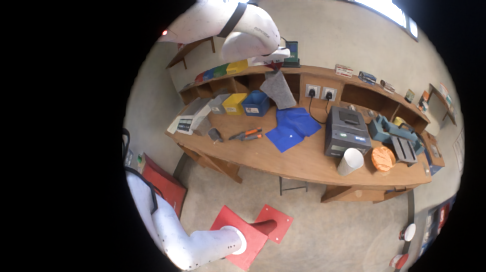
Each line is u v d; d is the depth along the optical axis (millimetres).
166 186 591
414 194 792
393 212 864
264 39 116
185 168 1251
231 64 555
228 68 546
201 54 501
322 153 471
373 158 376
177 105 968
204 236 118
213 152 462
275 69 402
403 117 641
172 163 991
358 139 352
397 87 489
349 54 468
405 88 452
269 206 1068
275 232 882
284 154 467
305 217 1007
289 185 1244
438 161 312
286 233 889
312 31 401
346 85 645
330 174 410
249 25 75
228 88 829
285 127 546
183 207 830
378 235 716
